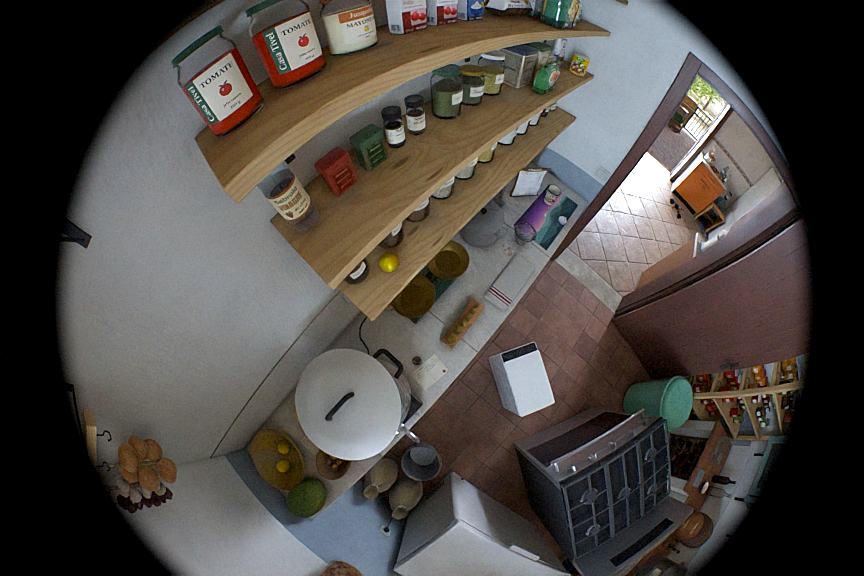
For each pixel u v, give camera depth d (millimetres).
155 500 257
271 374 887
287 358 928
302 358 1040
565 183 1460
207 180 294
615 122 854
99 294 158
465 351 1186
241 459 944
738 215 1553
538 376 1513
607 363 1951
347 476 1021
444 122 554
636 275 2176
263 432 982
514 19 321
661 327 1488
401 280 756
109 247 157
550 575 779
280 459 1026
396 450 1819
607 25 422
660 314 1443
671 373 1560
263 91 227
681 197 2451
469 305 1205
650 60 428
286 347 888
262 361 796
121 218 162
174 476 296
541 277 2190
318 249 458
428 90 557
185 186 259
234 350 628
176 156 209
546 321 2078
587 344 2008
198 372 517
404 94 514
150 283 278
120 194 141
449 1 230
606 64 616
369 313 731
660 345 1576
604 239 2294
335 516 1113
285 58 169
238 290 526
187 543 258
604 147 1028
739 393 749
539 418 1856
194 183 273
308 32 155
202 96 127
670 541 703
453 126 548
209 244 379
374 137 435
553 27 321
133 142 116
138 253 227
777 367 452
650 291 1612
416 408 1033
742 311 707
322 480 1010
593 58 635
